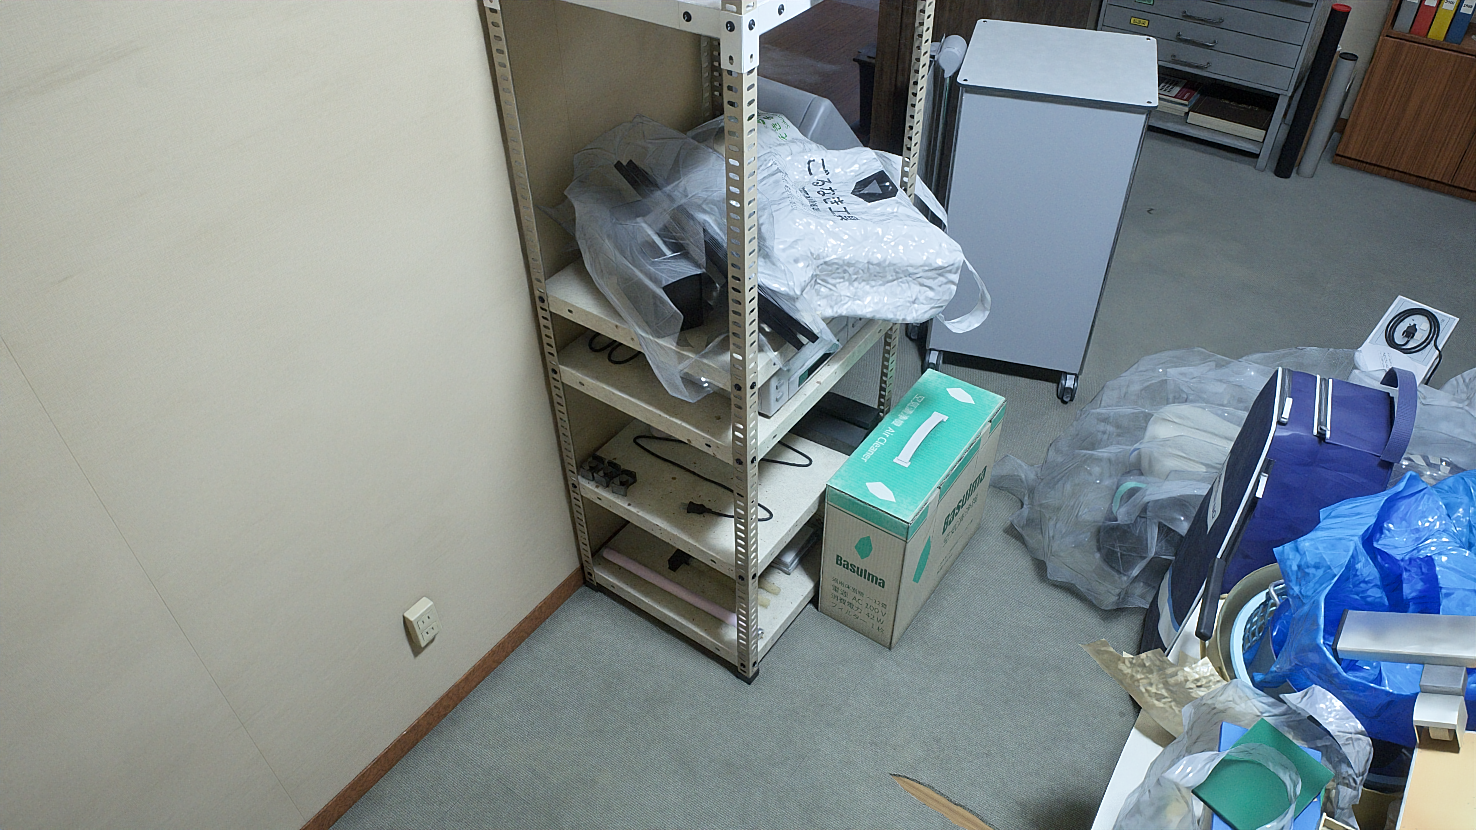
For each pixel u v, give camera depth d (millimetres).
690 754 2002
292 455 1492
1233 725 1233
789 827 1882
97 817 1435
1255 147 3734
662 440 2165
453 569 1920
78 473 1220
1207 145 3914
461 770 1983
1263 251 3333
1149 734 1479
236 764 1634
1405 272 3228
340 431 1553
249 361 1368
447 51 1442
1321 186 3660
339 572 1668
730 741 2022
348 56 1312
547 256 1799
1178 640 1604
